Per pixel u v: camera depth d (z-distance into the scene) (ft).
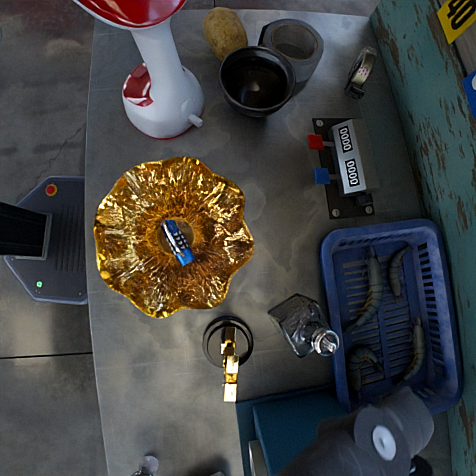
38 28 4.182
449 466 1.260
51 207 2.997
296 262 1.339
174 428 1.149
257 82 1.388
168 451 1.128
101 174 1.292
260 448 0.893
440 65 1.185
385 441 0.173
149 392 1.163
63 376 3.424
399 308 1.365
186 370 1.200
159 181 1.204
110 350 1.172
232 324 1.187
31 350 3.421
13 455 3.153
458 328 1.235
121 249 1.149
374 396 1.261
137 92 1.175
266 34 1.362
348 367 1.236
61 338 3.504
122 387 1.152
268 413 1.081
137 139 1.341
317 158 1.437
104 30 1.419
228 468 1.145
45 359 3.428
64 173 3.865
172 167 1.182
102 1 0.616
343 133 1.345
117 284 1.081
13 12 4.177
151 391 1.165
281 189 1.387
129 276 1.125
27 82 4.009
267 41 1.355
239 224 1.154
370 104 1.539
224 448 1.159
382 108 1.546
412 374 1.267
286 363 1.257
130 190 1.166
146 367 1.180
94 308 1.193
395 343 1.333
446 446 1.276
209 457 1.144
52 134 3.931
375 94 1.556
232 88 1.333
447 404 1.150
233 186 1.209
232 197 1.218
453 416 1.259
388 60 1.559
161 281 1.173
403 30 1.384
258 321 1.274
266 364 1.246
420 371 1.312
